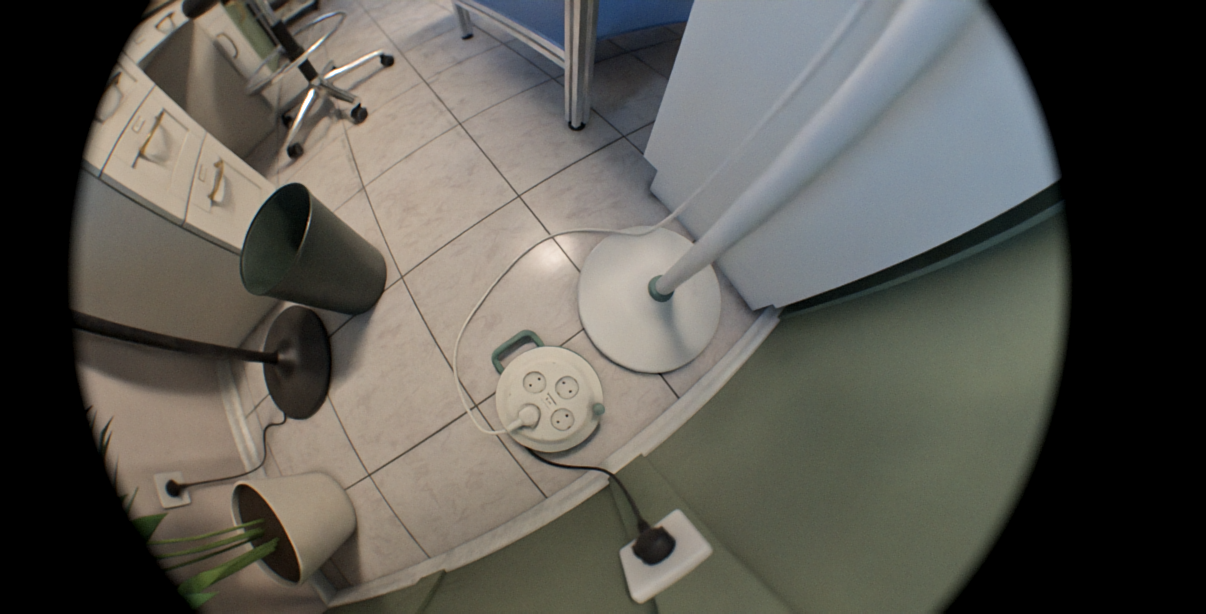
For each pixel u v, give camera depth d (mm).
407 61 842
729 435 324
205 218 285
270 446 443
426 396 515
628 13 553
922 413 104
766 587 99
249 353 368
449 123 719
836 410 200
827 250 323
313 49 462
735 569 126
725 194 454
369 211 636
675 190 575
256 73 486
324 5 1330
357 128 732
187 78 294
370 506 432
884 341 203
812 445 192
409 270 592
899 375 153
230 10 384
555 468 481
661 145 516
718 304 553
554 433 445
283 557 212
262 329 536
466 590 277
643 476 365
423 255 602
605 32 513
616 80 778
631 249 576
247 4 524
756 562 125
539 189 651
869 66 74
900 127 148
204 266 310
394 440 484
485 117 723
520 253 605
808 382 279
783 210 362
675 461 362
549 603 197
